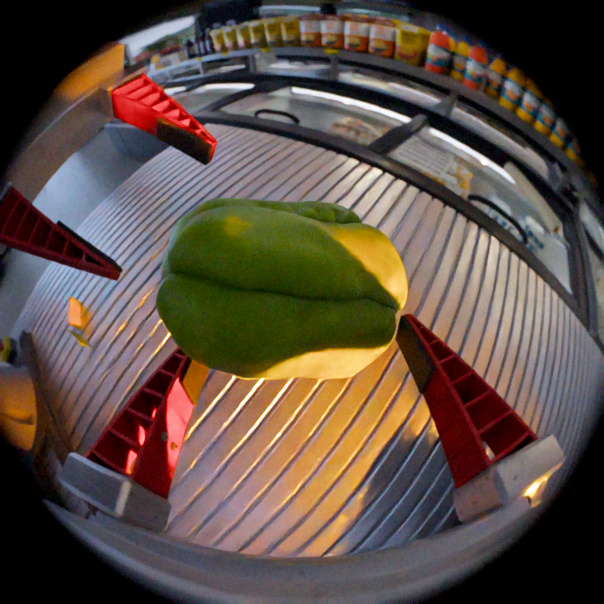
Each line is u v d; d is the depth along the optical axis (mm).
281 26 745
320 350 67
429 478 273
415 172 657
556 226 517
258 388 365
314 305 62
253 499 278
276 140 646
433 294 405
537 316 369
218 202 59
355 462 299
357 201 517
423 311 392
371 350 82
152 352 381
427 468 281
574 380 286
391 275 79
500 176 874
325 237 62
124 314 416
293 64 1751
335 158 587
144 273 455
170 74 1717
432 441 300
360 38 621
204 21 3532
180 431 65
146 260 469
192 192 555
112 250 495
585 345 314
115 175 2273
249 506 281
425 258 438
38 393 292
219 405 343
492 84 505
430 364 68
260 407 341
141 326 412
